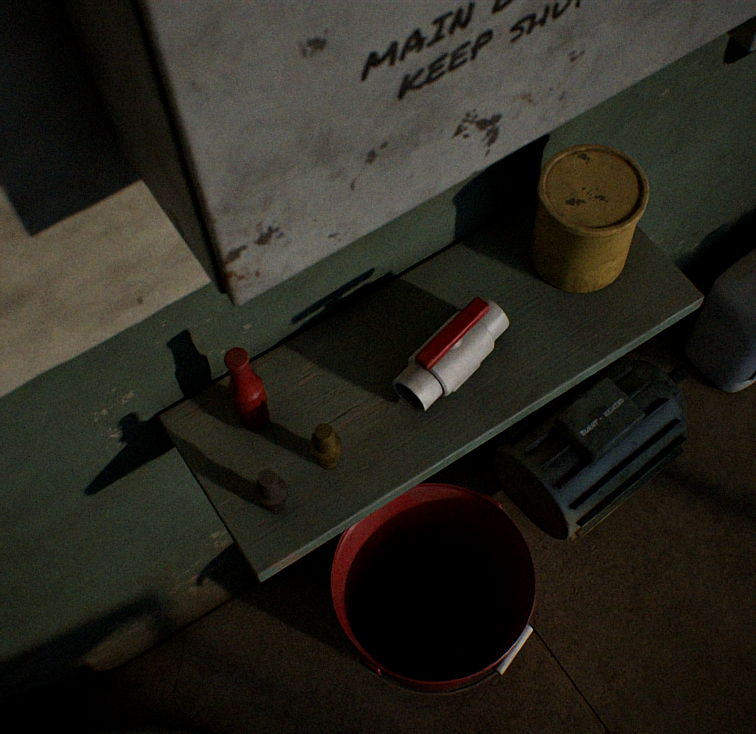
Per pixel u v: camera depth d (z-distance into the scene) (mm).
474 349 1037
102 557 1262
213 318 994
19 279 799
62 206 765
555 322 1095
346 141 601
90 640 1446
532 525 1666
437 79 604
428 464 1032
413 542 1579
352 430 1051
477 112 654
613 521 1664
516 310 1103
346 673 1577
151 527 1275
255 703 1564
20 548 1129
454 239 1142
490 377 1071
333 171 617
